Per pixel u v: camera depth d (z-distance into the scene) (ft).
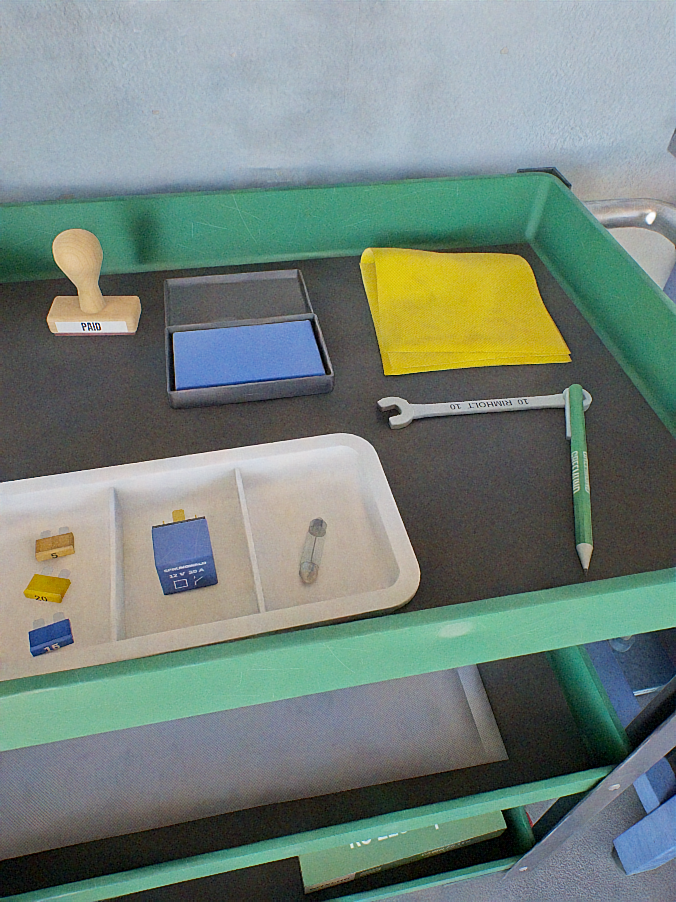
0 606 1.102
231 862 1.699
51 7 1.502
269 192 1.728
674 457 1.401
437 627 0.944
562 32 1.762
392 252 1.739
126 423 1.410
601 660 3.154
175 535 1.093
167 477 1.205
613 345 1.645
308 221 1.810
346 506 1.271
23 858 1.765
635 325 1.554
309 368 1.483
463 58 1.759
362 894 2.458
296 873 2.664
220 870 1.737
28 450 1.348
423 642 0.971
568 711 2.088
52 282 1.751
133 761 1.921
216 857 1.613
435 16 1.673
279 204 1.758
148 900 2.585
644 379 1.546
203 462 1.213
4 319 1.636
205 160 1.817
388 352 1.579
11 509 1.170
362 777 1.918
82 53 1.578
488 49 1.756
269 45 1.645
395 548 1.100
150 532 1.214
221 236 1.791
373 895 2.457
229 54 1.642
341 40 1.670
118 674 0.836
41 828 1.797
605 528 1.267
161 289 1.748
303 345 1.537
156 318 1.662
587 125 1.966
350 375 1.542
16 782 1.869
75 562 1.165
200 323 1.569
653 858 2.808
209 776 1.903
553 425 1.454
